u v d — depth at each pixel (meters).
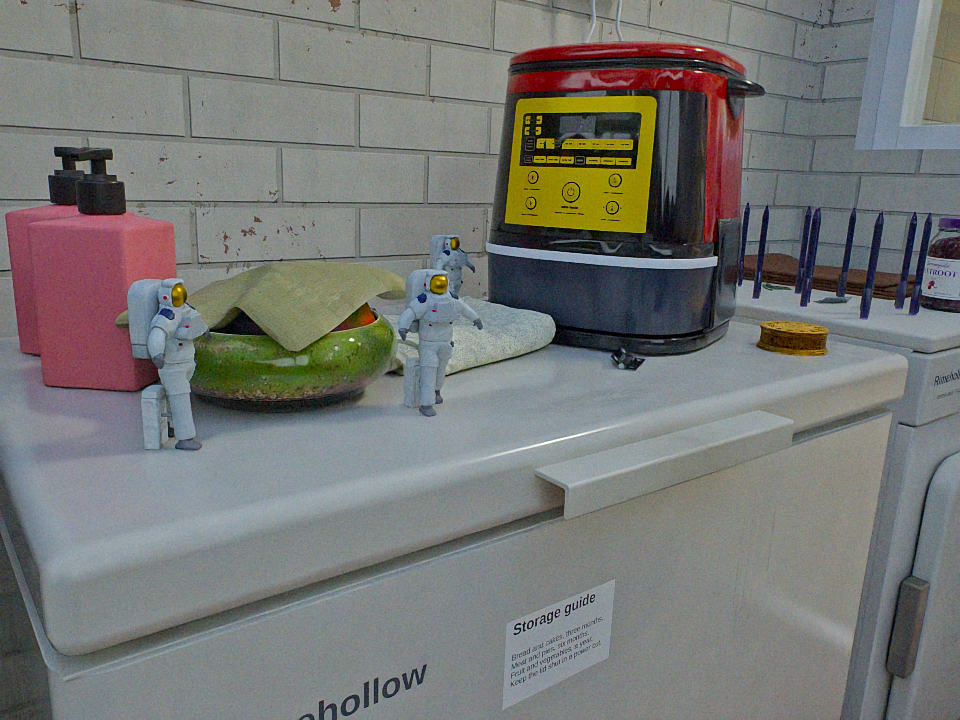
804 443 0.741
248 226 0.981
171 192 0.916
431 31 1.079
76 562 0.352
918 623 1.047
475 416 0.569
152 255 0.605
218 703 0.413
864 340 1.012
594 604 0.594
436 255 0.877
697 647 0.701
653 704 0.677
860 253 1.626
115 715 0.380
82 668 0.372
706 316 0.814
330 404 0.572
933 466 1.039
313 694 0.450
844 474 0.806
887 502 1.012
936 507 1.024
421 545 0.473
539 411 0.587
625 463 0.533
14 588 0.471
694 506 0.650
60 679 0.371
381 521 0.448
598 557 0.586
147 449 0.480
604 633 0.610
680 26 1.377
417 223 1.132
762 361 0.779
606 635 0.612
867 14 1.559
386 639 0.475
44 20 0.805
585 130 0.759
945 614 1.087
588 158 0.761
